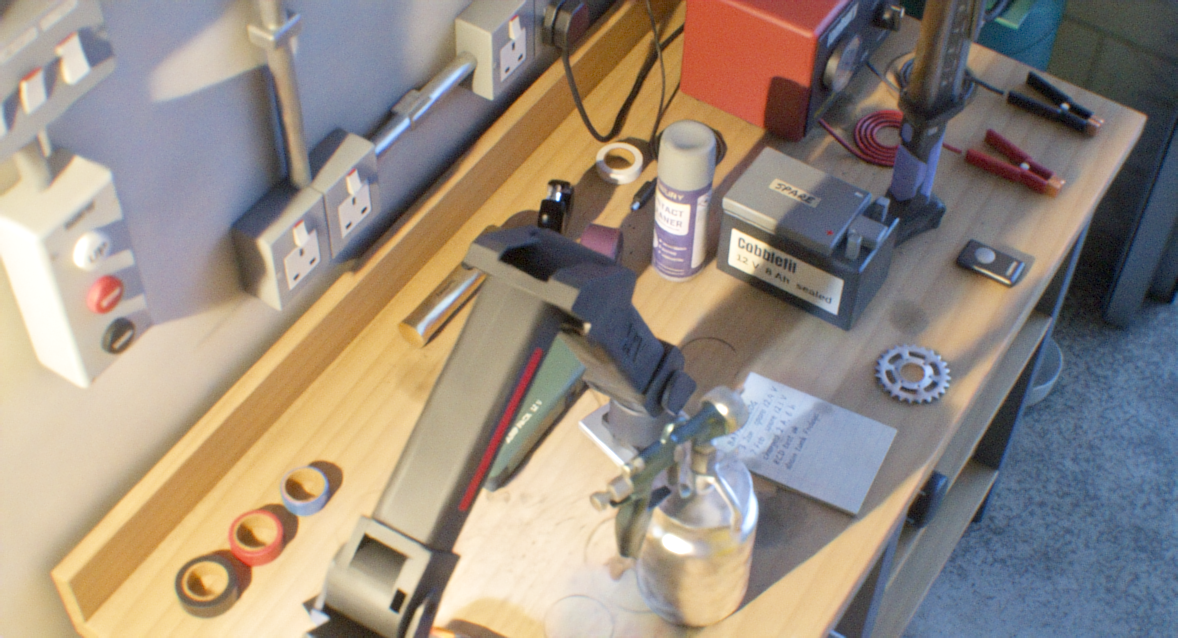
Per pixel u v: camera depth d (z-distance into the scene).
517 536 1.516
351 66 1.491
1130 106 2.575
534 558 1.502
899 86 1.906
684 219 1.641
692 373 1.638
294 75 1.373
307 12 1.394
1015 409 2.271
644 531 1.340
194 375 1.490
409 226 1.654
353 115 1.531
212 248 1.427
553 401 1.573
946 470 1.966
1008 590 2.422
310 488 1.542
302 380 1.596
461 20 1.610
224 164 1.387
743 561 1.408
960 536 2.316
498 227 1.696
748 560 1.422
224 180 1.397
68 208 1.156
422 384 1.621
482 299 1.167
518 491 1.547
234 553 1.485
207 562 1.467
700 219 1.648
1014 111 1.886
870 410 1.616
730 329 1.674
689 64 1.832
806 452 1.576
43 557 1.405
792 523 1.533
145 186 1.306
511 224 1.755
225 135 1.370
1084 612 2.402
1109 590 2.426
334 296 1.595
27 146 1.129
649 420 1.527
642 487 1.282
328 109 1.489
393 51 1.542
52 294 1.182
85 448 1.391
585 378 1.458
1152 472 2.560
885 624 2.213
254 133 1.405
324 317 1.580
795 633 1.462
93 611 1.447
